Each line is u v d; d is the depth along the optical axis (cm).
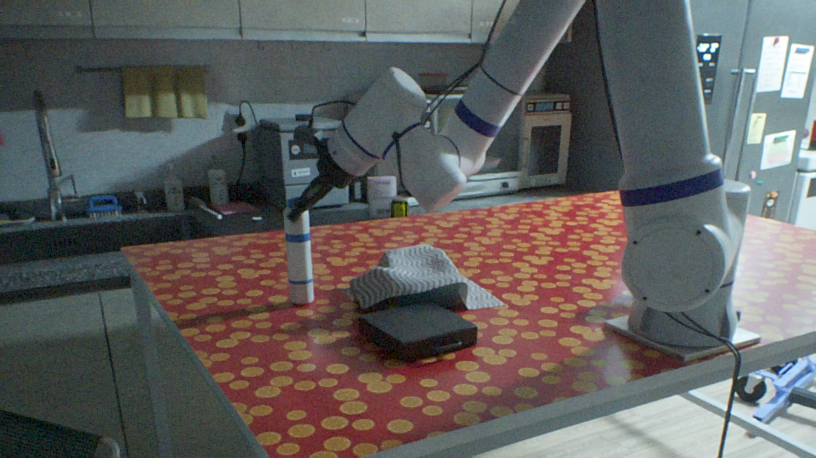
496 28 284.1
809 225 361.5
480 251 199.4
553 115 305.3
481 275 178.7
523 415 112.8
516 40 130.1
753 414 286.0
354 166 138.9
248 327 144.4
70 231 248.2
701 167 109.9
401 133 132.1
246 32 240.2
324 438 104.1
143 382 225.9
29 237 242.5
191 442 241.2
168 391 230.9
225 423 245.0
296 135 140.7
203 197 279.7
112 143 258.3
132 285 199.3
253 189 288.3
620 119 113.7
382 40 262.6
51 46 239.1
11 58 234.7
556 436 284.9
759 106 308.0
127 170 263.8
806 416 303.3
